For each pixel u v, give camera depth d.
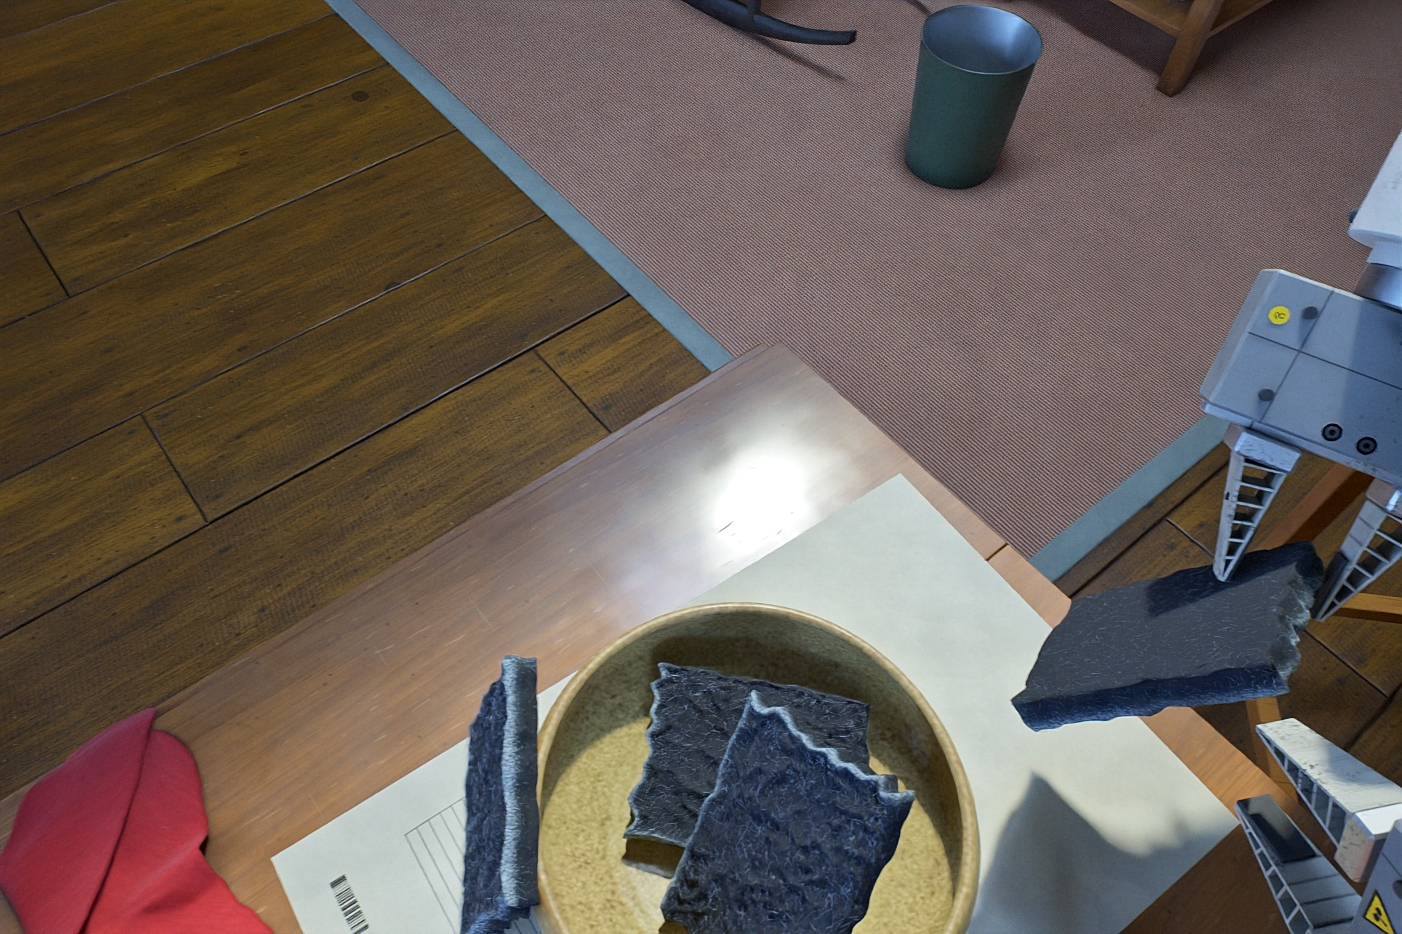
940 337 1.833
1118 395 1.762
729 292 1.889
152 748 0.614
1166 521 1.620
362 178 2.067
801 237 1.980
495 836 0.509
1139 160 2.137
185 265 1.913
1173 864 0.589
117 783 0.599
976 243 1.979
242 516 1.593
